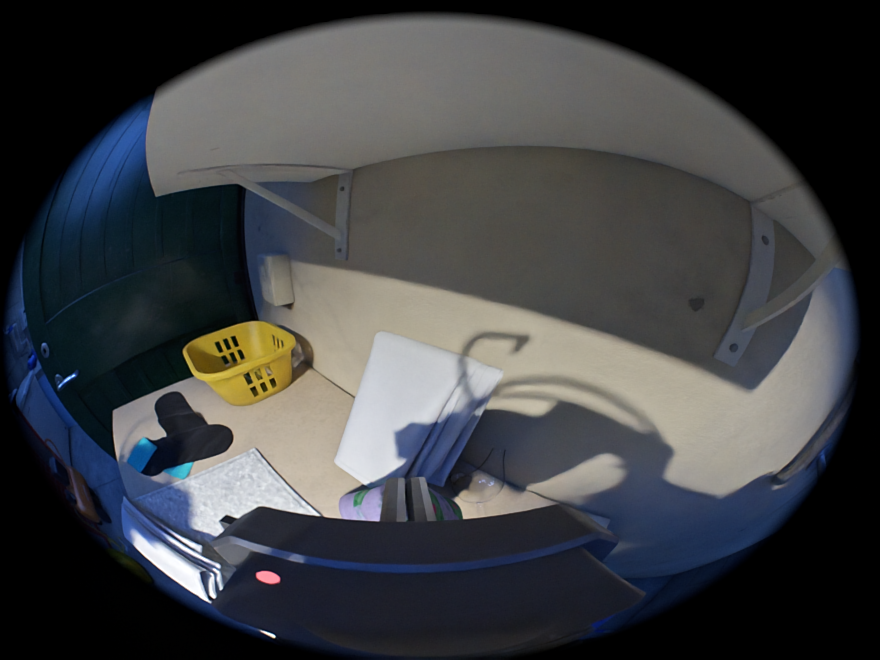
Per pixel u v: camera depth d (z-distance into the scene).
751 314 0.067
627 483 0.173
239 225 1.020
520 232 0.156
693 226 0.080
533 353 0.194
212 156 0.079
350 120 0.079
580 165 0.103
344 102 0.053
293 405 0.396
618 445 0.171
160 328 0.428
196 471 0.210
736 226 0.054
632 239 0.113
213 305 0.563
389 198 0.207
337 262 0.300
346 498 0.218
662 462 0.143
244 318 0.675
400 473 0.234
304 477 0.262
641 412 0.150
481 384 0.209
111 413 0.271
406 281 0.243
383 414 0.251
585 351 0.166
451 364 0.220
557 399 0.196
